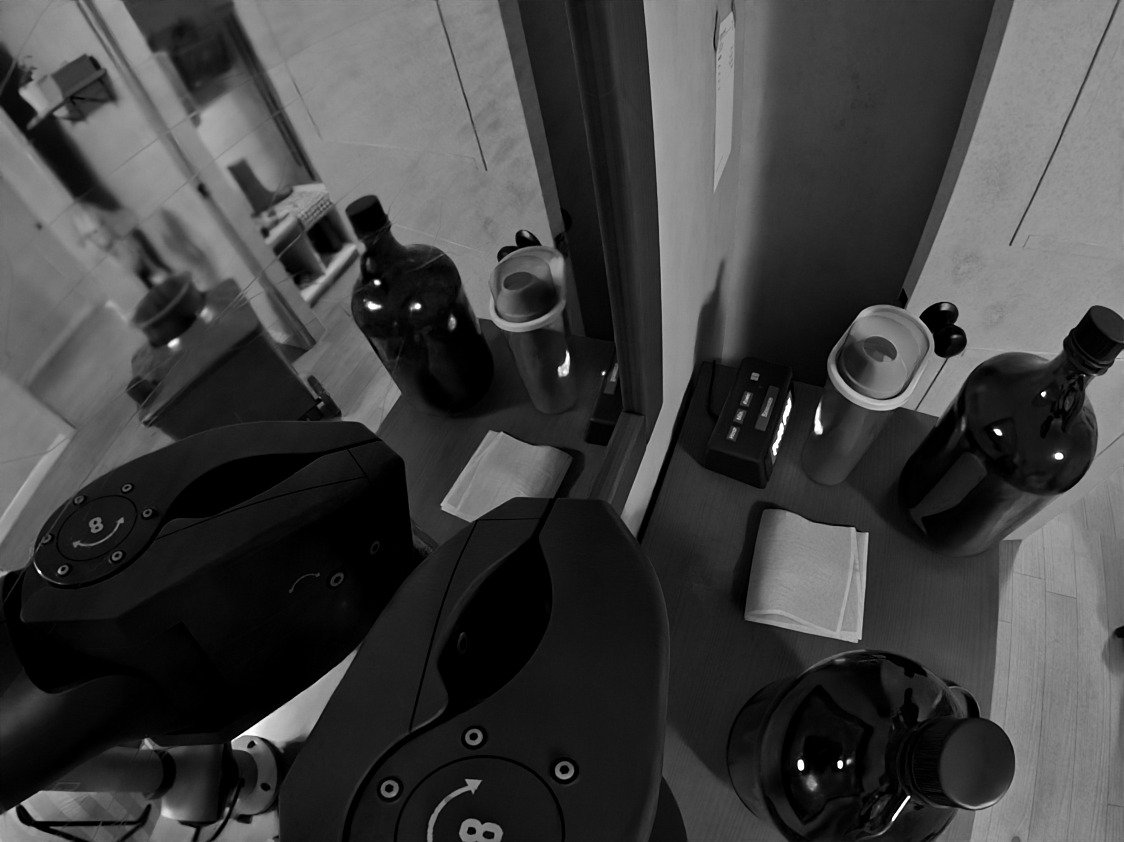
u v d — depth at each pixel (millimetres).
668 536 613
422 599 104
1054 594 1079
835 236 834
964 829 346
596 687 82
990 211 462
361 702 81
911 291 595
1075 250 457
